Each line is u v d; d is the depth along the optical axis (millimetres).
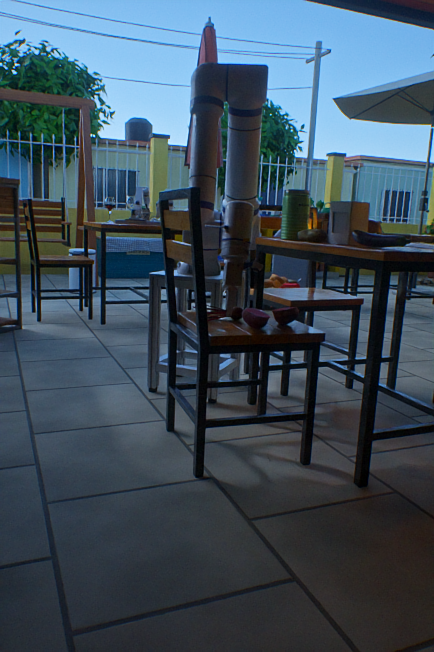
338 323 4331
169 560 1249
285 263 5182
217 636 1028
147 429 2009
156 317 2359
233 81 1935
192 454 1814
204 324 1557
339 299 2466
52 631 1022
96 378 2604
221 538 1344
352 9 3598
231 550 1297
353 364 2492
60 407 2196
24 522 1375
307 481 1660
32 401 2251
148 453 1806
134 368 2803
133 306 4709
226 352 1598
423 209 6104
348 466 1775
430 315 4932
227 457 1802
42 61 14603
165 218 1809
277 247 2050
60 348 3147
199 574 1204
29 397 2297
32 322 3845
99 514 1427
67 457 1750
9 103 13832
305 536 1368
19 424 2003
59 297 3915
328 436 2019
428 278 8571
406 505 1543
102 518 1409
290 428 2080
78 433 1945
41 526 1361
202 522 1411
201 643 1009
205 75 1937
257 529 1390
